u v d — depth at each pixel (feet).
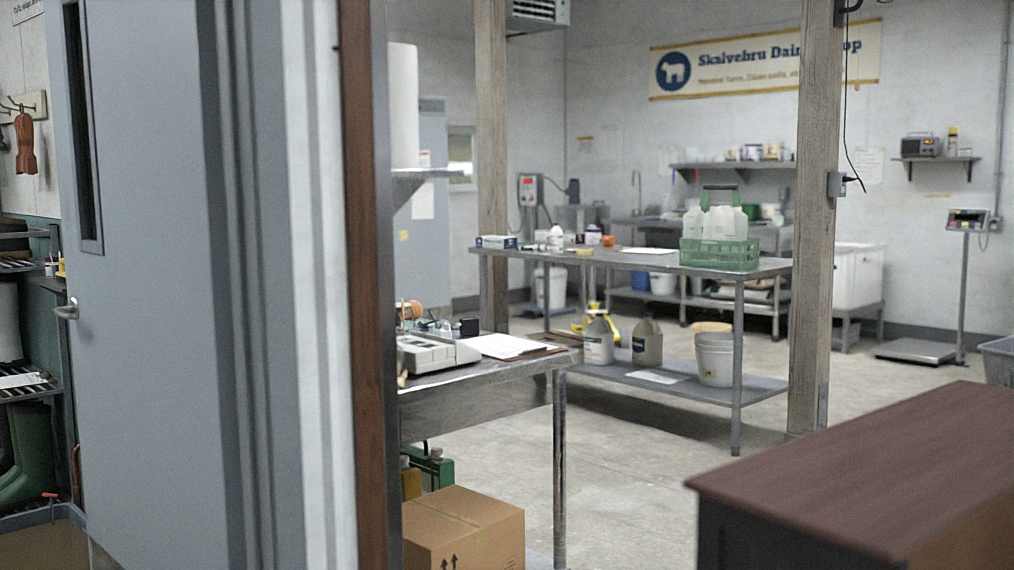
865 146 22.007
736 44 24.339
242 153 5.439
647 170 27.133
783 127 23.610
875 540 3.783
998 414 5.626
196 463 6.499
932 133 20.530
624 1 26.816
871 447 5.008
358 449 6.118
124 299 7.269
